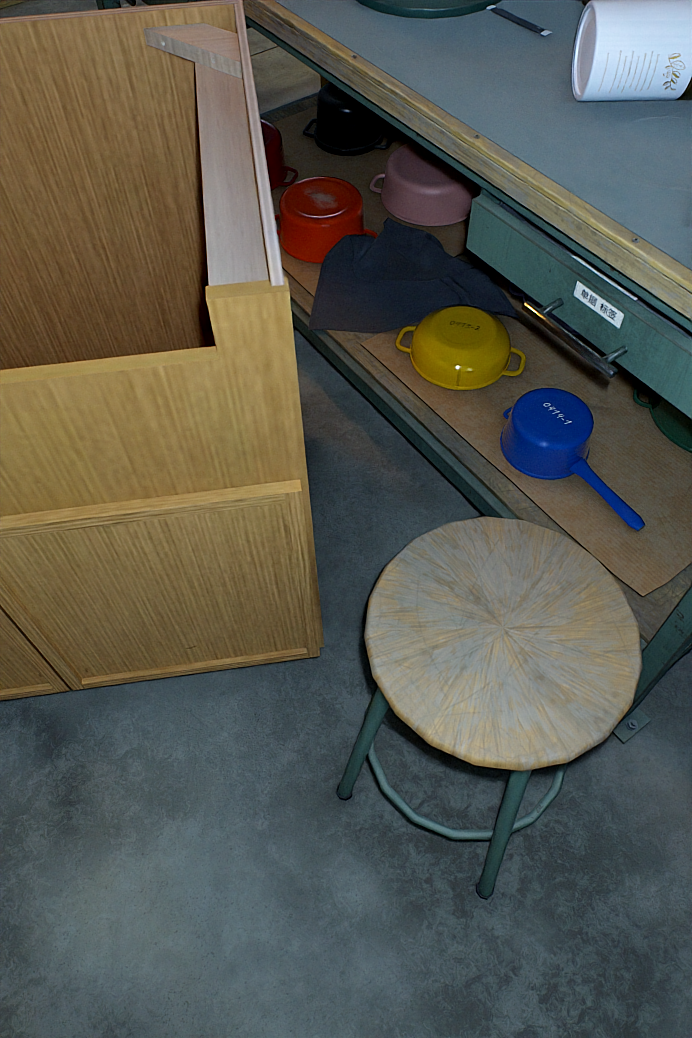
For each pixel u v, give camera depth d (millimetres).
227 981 1137
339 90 1873
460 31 1014
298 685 1397
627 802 1270
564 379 1466
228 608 1138
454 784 1292
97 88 1076
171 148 1162
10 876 1224
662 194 801
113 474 859
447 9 1030
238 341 724
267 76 2660
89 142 1137
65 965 1152
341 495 1637
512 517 1309
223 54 976
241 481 903
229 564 1036
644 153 844
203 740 1342
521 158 843
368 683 1396
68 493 876
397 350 1520
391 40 1004
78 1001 1126
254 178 854
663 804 1267
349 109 1831
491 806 1270
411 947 1157
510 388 1456
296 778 1302
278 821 1263
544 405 1322
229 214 817
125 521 904
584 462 1318
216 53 978
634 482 1325
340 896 1198
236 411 803
